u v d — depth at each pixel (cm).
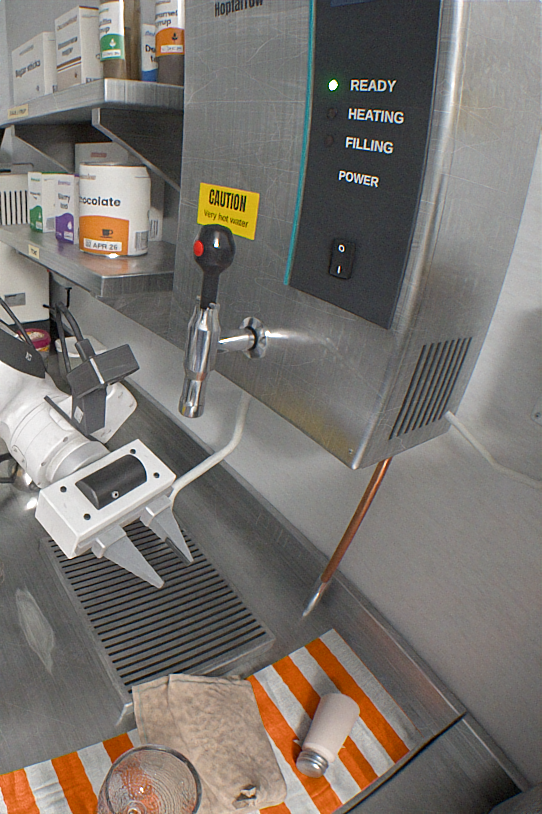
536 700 30.1
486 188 24.3
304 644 58.7
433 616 45.6
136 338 112.4
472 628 39.7
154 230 88.3
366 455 36.8
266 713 51.0
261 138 37.9
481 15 16.0
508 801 27.1
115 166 67.5
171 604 64.0
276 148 36.6
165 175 66.9
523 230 28.0
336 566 57.8
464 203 24.5
